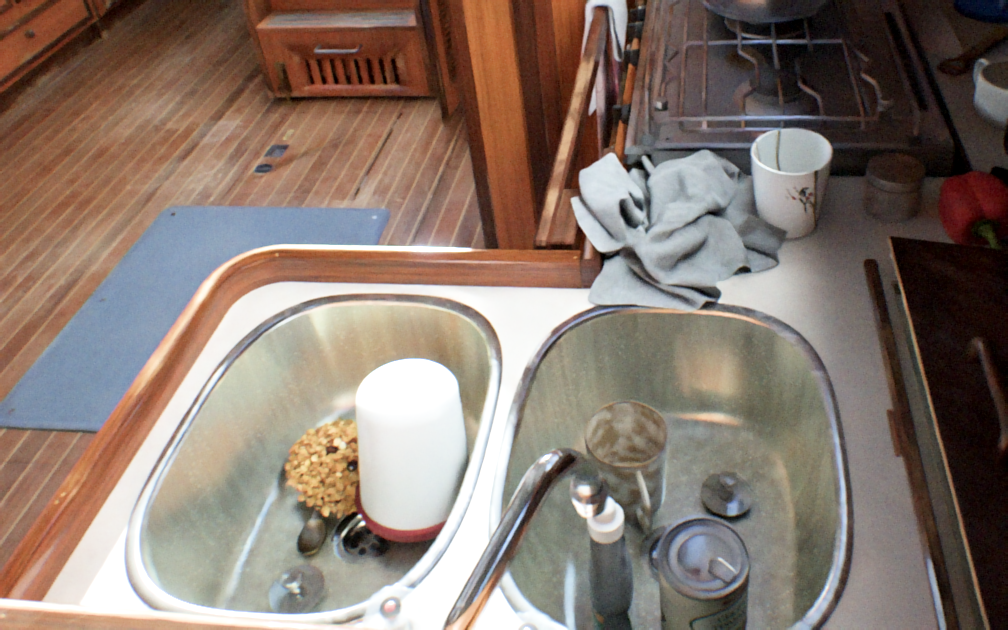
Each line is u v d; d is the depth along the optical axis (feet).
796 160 3.490
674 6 5.031
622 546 2.548
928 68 4.477
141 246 8.705
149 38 12.853
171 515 2.725
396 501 2.869
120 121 10.857
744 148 3.754
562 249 3.345
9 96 11.320
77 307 8.033
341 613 2.292
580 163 6.457
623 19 5.370
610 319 3.164
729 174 3.649
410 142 9.983
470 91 6.204
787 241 3.407
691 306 3.129
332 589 2.913
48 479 6.469
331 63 10.697
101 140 10.505
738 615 2.519
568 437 3.221
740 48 4.259
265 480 3.218
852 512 2.432
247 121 10.638
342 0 10.749
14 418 6.965
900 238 3.110
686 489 3.131
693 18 4.883
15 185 9.814
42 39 11.651
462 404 3.414
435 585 2.346
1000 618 2.001
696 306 3.110
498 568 1.928
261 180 9.555
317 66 10.696
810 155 3.448
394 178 9.406
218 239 8.712
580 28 5.890
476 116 6.307
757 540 2.945
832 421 2.685
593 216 3.382
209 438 2.951
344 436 3.266
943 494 2.465
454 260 3.264
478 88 6.184
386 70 10.616
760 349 3.116
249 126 10.535
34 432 6.848
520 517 1.954
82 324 7.820
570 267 3.215
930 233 3.387
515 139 6.372
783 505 3.026
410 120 10.388
